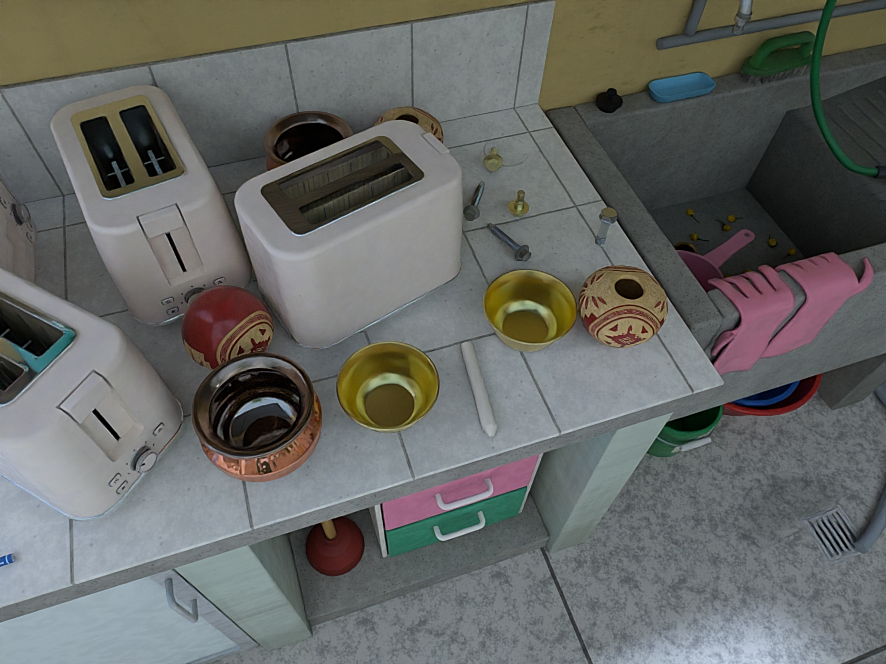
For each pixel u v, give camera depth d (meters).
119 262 0.810
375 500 0.835
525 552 1.548
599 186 1.149
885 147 1.328
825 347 1.239
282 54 1.001
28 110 0.944
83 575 0.736
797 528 1.609
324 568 1.426
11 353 0.665
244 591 1.046
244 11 0.943
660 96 1.268
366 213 0.795
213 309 0.828
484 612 1.479
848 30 1.374
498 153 1.160
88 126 0.899
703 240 1.482
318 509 0.792
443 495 1.248
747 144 1.463
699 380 0.903
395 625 1.459
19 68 0.906
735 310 0.999
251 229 0.784
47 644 0.974
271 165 1.030
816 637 1.468
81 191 0.804
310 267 0.772
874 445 1.742
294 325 0.866
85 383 0.651
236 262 0.909
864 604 1.511
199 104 1.022
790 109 1.414
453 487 1.231
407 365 0.871
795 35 1.285
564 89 1.251
